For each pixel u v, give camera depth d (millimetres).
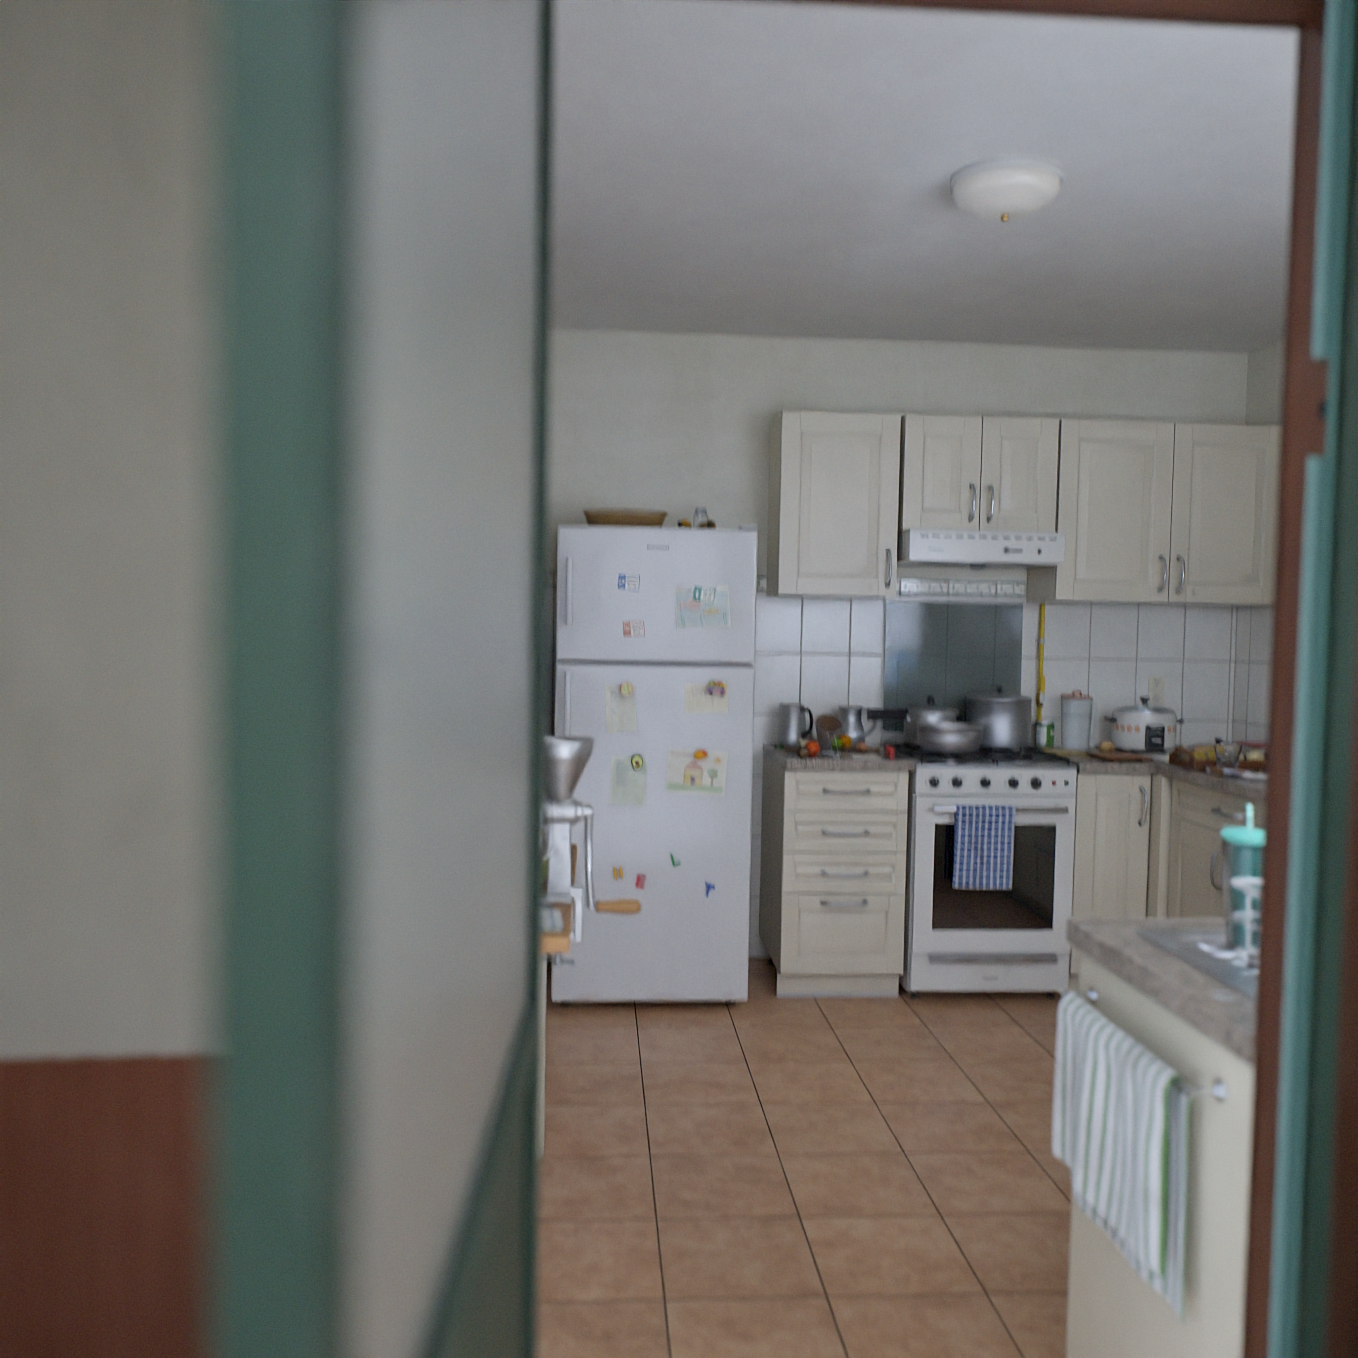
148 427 1140
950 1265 2618
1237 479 4725
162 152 1128
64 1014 1161
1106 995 1872
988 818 4347
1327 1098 1240
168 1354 1184
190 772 1158
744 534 4226
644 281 4138
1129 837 4498
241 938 339
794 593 4628
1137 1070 1628
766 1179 3009
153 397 1139
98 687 1148
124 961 1163
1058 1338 2355
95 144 1124
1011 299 4276
